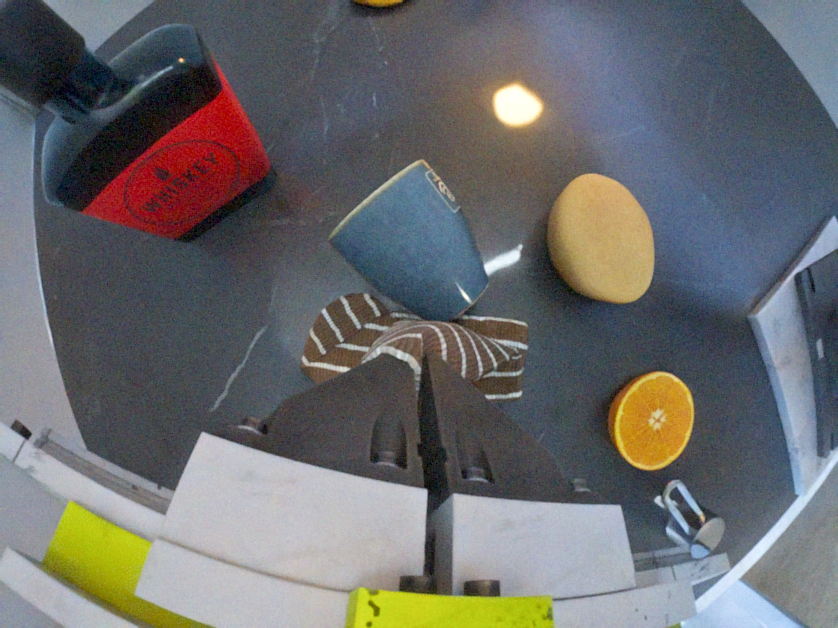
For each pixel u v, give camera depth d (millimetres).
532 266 254
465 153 263
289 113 274
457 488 64
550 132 262
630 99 263
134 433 257
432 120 267
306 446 62
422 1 280
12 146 255
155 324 264
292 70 278
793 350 221
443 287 197
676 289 247
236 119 182
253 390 255
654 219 253
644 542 231
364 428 73
